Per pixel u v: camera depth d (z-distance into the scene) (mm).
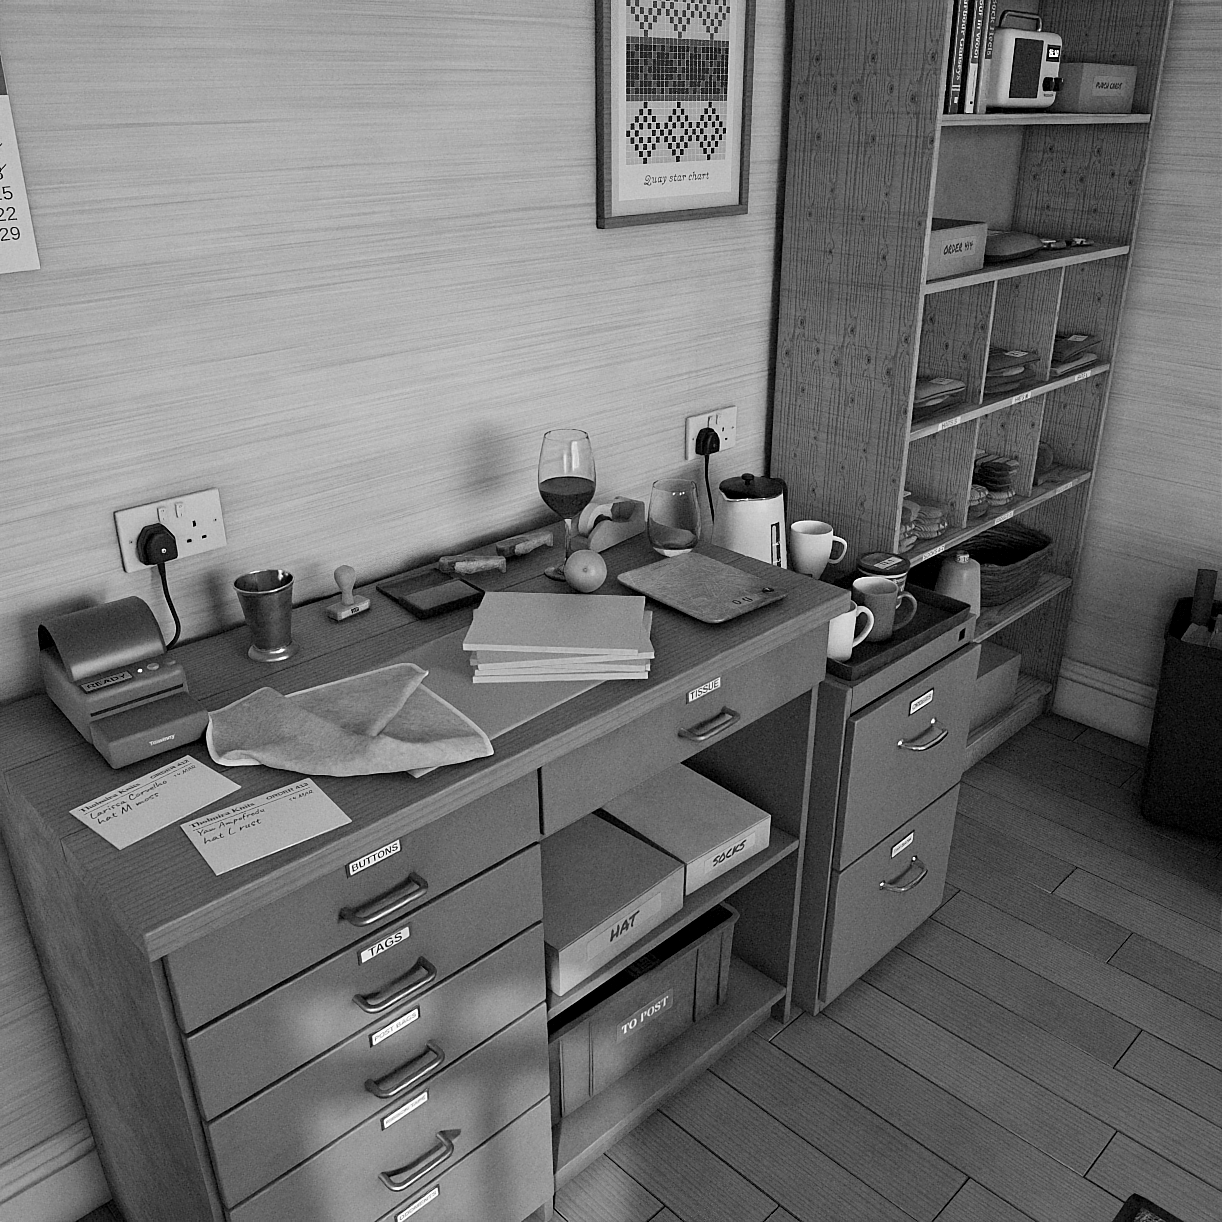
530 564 1831
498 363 1841
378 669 1494
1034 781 2860
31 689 1458
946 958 2275
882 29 1928
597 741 1433
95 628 1340
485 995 1430
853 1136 1882
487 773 1280
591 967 1633
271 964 1166
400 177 1611
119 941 1146
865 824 1986
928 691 1998
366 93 1534
